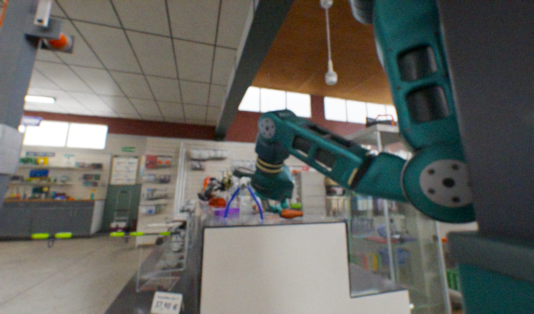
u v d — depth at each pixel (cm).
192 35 303.0
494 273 11.0
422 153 26.6
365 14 38.6
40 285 257.0
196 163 499.1
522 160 11.1
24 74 43.4
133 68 384.5
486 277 11.3
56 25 44.3
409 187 26.7
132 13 266.0
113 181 604.8
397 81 29.7
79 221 519.4
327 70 684.6
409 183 26.7
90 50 336.0
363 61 636.9
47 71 395.3
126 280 272.6
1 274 290.5
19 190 543.5
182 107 559.8
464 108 13.9
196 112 595.3
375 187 29.3
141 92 477.1
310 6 450.9
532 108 10.8
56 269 310.1
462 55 14.1
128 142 634.1
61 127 601.3
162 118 645.0
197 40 312.9
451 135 25.6
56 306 210.1
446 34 15.2
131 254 386.1
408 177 26.9
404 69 30.6
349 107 888.4
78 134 609.4
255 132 748.3
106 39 311.6
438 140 26.2
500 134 12.0
